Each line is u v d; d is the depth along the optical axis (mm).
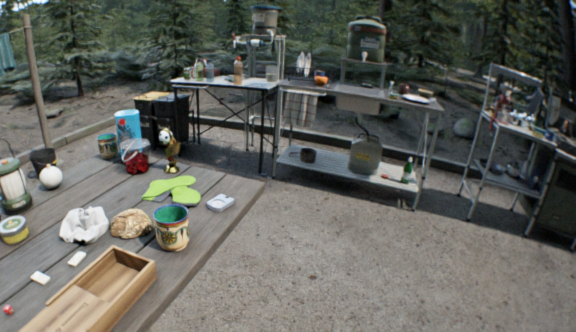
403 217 2089
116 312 548
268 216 2195
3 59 2384
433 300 1372
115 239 792
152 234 809
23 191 911
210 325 1392
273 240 1949
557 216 1427
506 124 1566
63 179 1125
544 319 999
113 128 4265
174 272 681
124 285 639
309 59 2460
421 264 1630
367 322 1324
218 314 1450
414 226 1979
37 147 3426
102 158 1293
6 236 750
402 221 2043
